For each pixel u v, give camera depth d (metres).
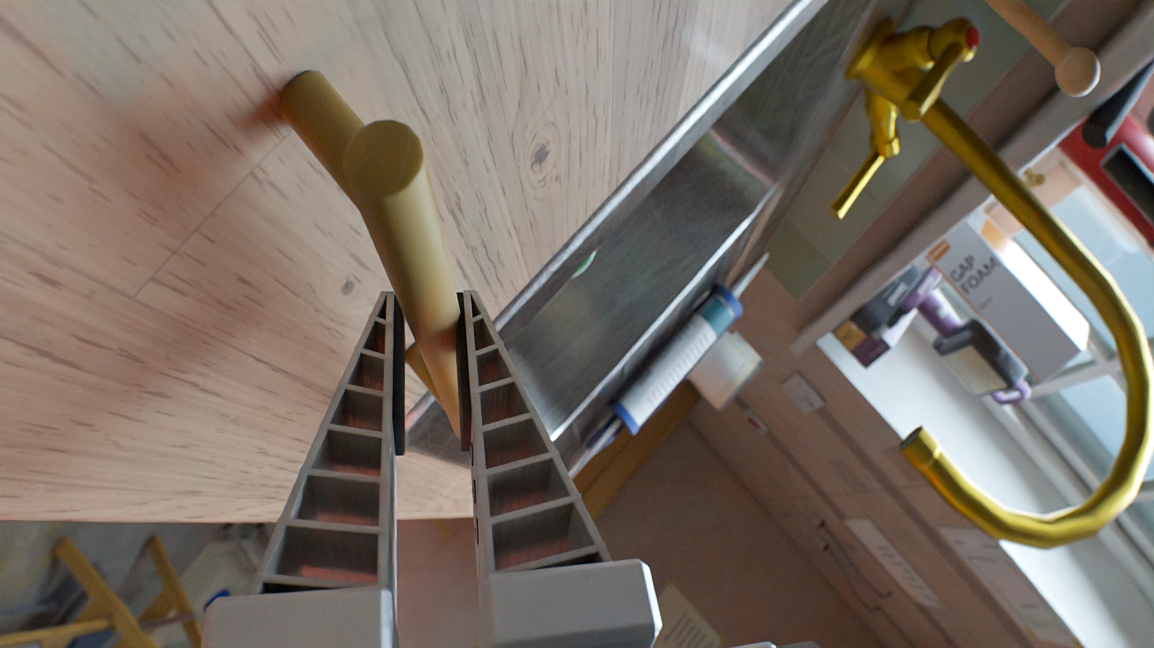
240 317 0.147
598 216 0.295
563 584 0.107
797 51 0.549
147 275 0.116
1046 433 1.204
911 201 0.815
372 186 0.097
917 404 1.288
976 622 1.599
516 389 0.140
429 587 2.793
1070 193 0.828
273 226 0.136
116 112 0.090
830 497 1.934
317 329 0.178
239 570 2.639
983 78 0.596
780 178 0.706
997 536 0.474
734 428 2.318
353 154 0.098
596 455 2.234
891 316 1.022
